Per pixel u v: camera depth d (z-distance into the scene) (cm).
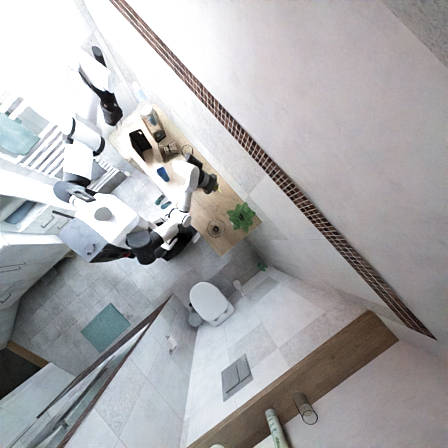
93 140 54.0
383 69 18.7
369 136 24.1
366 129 23.8
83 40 80.6
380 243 36.2
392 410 47.4
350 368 60.3
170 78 57.9
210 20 31.2
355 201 33.8
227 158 66.8
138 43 58.6
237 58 32.3
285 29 23.2
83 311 191.7
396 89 19.0
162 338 113.5
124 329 187.9
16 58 71.4
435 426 40.7
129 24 54.4
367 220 34.7
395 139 22.1
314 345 65.7
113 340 189.2
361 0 16.7
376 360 58.9
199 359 117.9
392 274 39.9
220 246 89.4
